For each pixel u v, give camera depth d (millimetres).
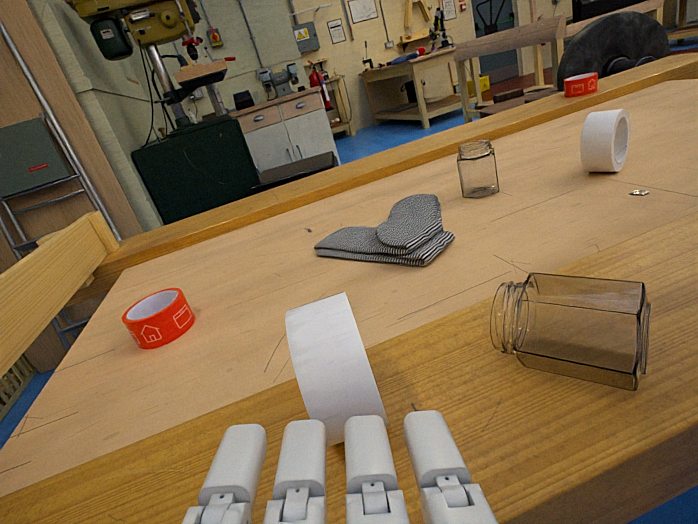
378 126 6419
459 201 776
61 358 1964
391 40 6377
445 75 6859
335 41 6108
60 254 824
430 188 896
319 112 3476
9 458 446
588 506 248
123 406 476
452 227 678
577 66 2191
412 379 347
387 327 475
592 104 1181
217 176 2138
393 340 402
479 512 90
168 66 3384
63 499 331
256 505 278
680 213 521
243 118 3296
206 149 2077
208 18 3334
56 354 1952
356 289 577
